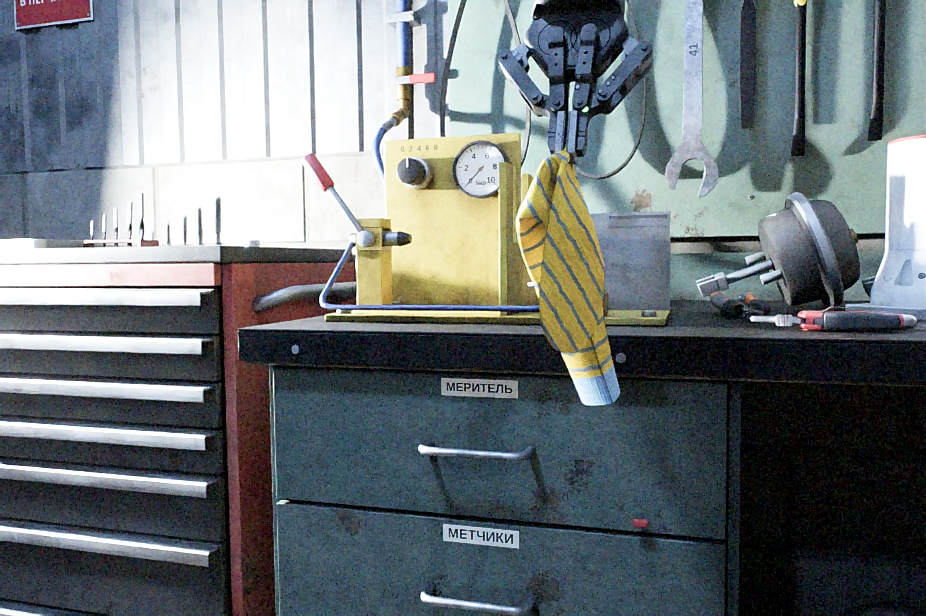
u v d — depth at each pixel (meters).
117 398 1.254
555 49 0.602
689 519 0.797
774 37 1.345
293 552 0.942
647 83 1.414
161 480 1.203
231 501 1.220
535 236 0.593
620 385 0.810
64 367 1.283
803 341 0.735
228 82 1.734
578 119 0.594
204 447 1.174
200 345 1.164
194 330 1.201
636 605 0.820
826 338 0.730
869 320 0.780
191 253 1.193
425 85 1.595
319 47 1.661
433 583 0.888
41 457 1.310
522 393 0.842
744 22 1.317
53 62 1.866
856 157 1.319
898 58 1.290
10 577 1.348
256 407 1.260
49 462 1.308
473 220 1.157
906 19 1.283
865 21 1.301
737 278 1.228
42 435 1.268
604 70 0.608
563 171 0.578
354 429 0.906
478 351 0.833
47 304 1.247
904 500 1.370
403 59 1.551
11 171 1.937
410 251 1.191
